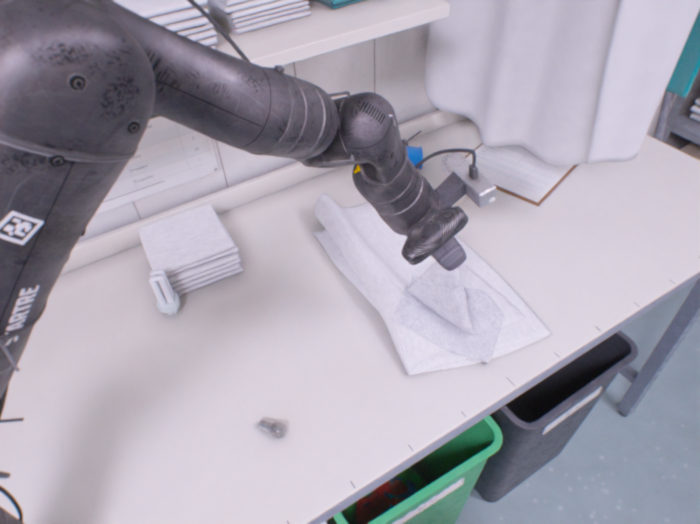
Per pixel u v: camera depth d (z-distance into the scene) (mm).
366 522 1436
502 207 1135
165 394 839
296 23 763
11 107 228
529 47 953
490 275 981
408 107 1311
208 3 792
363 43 1130
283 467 743
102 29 236
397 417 791
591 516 1508
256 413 807
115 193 1031
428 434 769
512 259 1020
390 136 511
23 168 248
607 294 944
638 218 1088
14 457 774
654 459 1617
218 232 995
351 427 782
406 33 1173
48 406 833
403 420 787
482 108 1112
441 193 671
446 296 826
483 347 850
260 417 802
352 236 983
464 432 1255
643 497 1538
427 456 1531
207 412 812
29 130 237
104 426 803
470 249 1037
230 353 891
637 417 1719
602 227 1073
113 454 770
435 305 860
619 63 774
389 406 804
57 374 877
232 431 787
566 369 1503
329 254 1048
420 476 1553
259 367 867
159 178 1062
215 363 877
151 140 1005
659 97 837
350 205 1165
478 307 894
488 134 1092
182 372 868
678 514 1500
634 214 1098
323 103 444
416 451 752
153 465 755
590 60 868
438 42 1095
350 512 1453
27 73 223
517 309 912
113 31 241
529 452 1315
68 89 234
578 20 849
